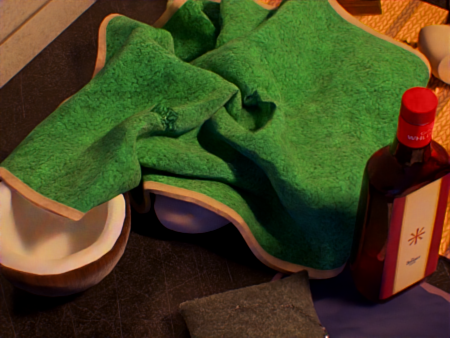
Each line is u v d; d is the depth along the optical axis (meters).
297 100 0.747
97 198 0.655
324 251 0.687
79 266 0.638
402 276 0.653
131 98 0.721
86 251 0.648
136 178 0.667
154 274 0.701
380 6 0.861
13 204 0.687
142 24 0.790
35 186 0.675
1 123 0.802
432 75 0.809
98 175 0.658
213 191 0.690
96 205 0.659
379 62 0.754
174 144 0.696
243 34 0.779
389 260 0.629
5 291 0.697
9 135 0.793
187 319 0.654
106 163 0.660
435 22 0.849
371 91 0.735
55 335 0.672
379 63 0.753
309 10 0.772
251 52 0.731
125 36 0.795
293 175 0.672
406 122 0.557
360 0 0.850
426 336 0.658
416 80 0.747
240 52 0.725
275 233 0.711
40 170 0.684
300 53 0.759
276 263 0.692
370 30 0.789
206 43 0.810
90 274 0.645
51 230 0.710
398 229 0.607
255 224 0.702
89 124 0.712
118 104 0.720
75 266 0.639
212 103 0.698
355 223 0.642
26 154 0.695
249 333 0.636
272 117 0.688
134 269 0.704
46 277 0.634
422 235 0.628
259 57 0.735
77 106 0.712
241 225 0.679
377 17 0.857
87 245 0.701
